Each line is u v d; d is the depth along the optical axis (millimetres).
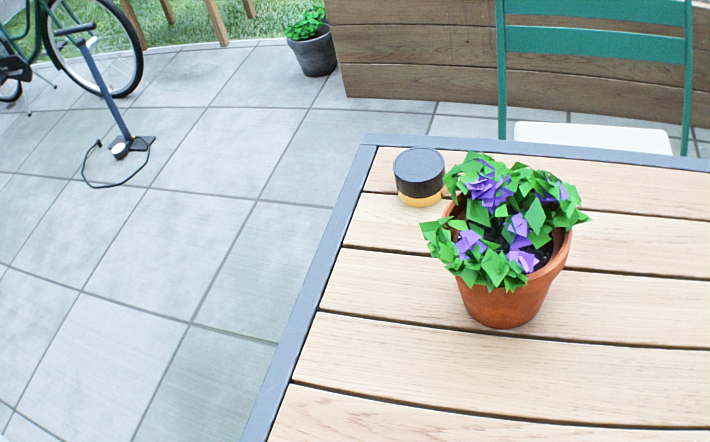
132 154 2238
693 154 1596
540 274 453
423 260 632
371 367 550
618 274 565
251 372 1403
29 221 2091
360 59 2016
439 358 541
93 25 1816
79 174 2235
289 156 1992
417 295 601
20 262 1914
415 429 492
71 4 4301
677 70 1555
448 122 1949
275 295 1569
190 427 1313
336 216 708
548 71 1776
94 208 2039
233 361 1437
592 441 438
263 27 2813
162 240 1825
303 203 1809
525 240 449
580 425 463
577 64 1709
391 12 1820
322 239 685
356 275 637
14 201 2230
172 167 2104
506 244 510
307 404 533
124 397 1408
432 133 1924
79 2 4254
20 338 1632
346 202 721
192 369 1440
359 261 650
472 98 1978
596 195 641
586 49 963
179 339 1521
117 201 2035
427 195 673
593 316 530
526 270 436
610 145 1023
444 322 569
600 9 924
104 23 3580
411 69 1975
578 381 485
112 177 2155
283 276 1612
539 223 441
